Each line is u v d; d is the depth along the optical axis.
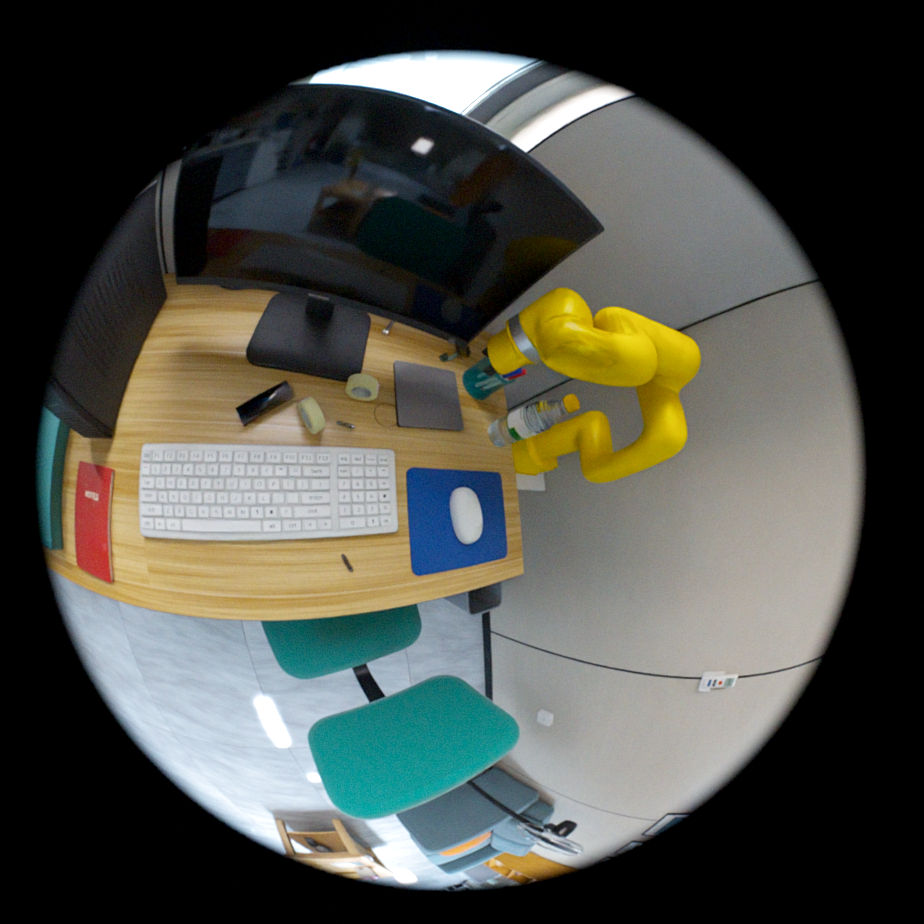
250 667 0.631
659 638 0.550
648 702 0.479
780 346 0.207
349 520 0.356
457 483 0.498
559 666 0.870
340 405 0.399
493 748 0.274
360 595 0.357
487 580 0.498
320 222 0.174
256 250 0.176
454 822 0.421
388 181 0.142
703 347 0.478
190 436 0.245
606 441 0.490
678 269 0.321
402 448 0.450
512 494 0.584
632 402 0.736
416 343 0.514
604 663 0.700
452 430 0.517
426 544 0.436
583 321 0.239
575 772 0.552
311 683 0.761
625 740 0.465
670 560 0.588
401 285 0.293
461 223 0.205
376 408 0.436
